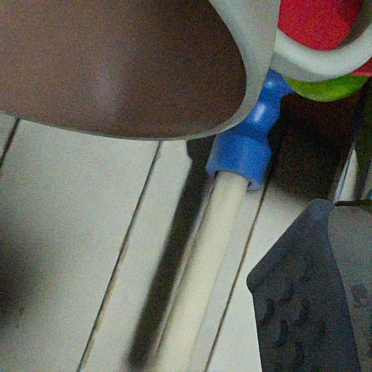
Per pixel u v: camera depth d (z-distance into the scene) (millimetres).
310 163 766
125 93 237
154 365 593
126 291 648
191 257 610
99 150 631
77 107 242
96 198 630
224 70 208
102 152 632
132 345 653
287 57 217
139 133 232
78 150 620
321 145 774
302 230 108
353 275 102
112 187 638
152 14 237
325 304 100
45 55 246
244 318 722
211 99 212
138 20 238
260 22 167
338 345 96
